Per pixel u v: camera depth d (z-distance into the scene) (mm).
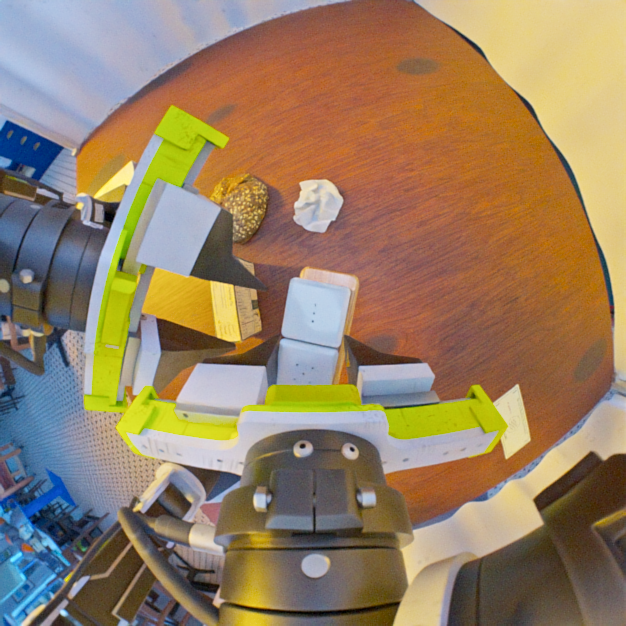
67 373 1325
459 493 360
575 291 318
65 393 1346
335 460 66
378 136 338
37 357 85
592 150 218
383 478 70
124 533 139
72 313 74
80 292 73
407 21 303
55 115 257
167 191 83
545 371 334
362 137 340
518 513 272
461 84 312
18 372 1461
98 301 79
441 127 326
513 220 326
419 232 343
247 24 329
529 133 305
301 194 352
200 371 113
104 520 1464
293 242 360
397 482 369
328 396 85
